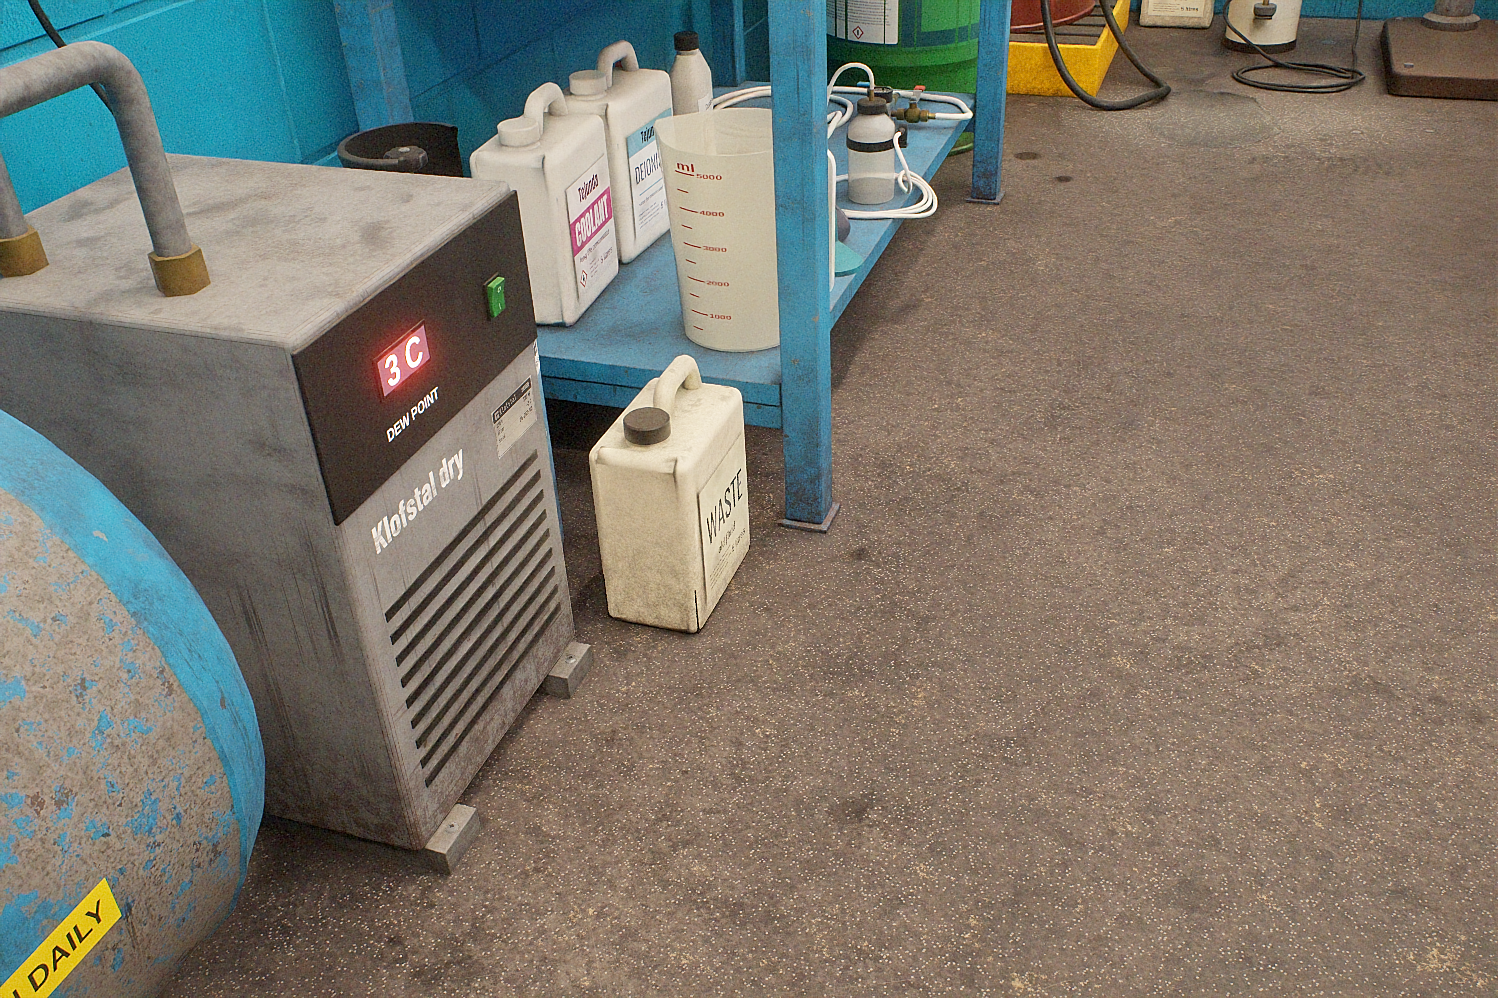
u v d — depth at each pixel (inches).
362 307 40.82
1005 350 83.89
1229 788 52.12
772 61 56.06
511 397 50.76
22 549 28.21
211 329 38.95
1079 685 57.48
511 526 52.23
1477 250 93.51
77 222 46.64
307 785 49.38
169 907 30.69
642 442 56.96
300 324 38.81
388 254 42.97
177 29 55.48
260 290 40.99
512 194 48.43
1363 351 81.75
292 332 38.43
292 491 41.28
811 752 54.77
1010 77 127.70
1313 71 130.47
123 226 46.12
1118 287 90.95
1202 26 144.61
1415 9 143.10
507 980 46.10
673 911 48.27
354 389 41.05
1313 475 70.44
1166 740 54.47
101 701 28.47
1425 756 53.10
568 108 73.39
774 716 56.67
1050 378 80.58
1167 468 71.62
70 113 51.01
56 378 42.08
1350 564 63.83
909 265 95.54
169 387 40.63
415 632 46.72
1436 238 95.54
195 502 43.04
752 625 61.89
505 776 54.37
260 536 42.88
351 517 42.09
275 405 39.56
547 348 69.00
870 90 81.44
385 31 62.25
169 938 31.34
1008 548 66.12
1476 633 59.22
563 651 58.74
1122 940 46.39
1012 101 126.58
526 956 46.90
